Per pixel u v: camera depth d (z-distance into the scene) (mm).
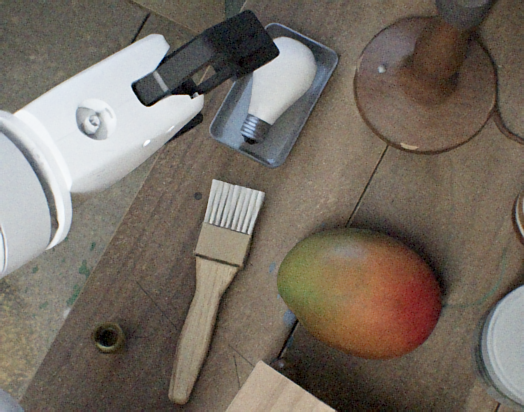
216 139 1031
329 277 927
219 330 1008
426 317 933
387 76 1044
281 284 955
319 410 812
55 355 1000
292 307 952
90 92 526
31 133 514
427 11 1087
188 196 1038
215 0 1629
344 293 921
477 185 1045
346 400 994
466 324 1012
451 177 1046
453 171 1048
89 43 1970
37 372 996
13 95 1945
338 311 924
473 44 1060
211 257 1005
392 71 1044
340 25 1082
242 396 814
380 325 921
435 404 995
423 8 1087
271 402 813
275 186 1041
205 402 992
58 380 995
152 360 1000
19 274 1867
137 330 1007
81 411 988
